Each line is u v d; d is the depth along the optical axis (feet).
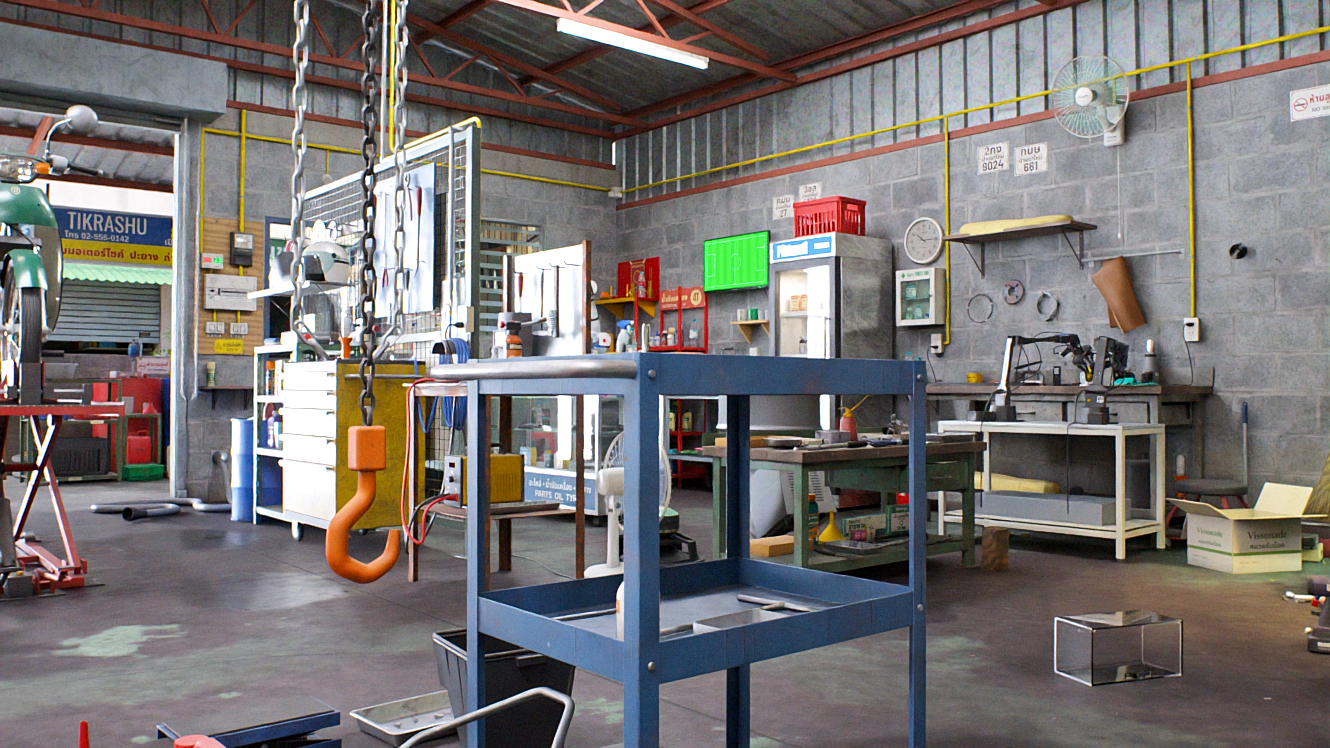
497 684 6.773
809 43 24.612
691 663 4.086
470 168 15.904
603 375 3.861
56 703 8.301
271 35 24.722
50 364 27.467
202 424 23.446
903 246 22.957
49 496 24.405
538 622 4.457
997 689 8.834
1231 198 17.631
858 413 22.136
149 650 10.057
